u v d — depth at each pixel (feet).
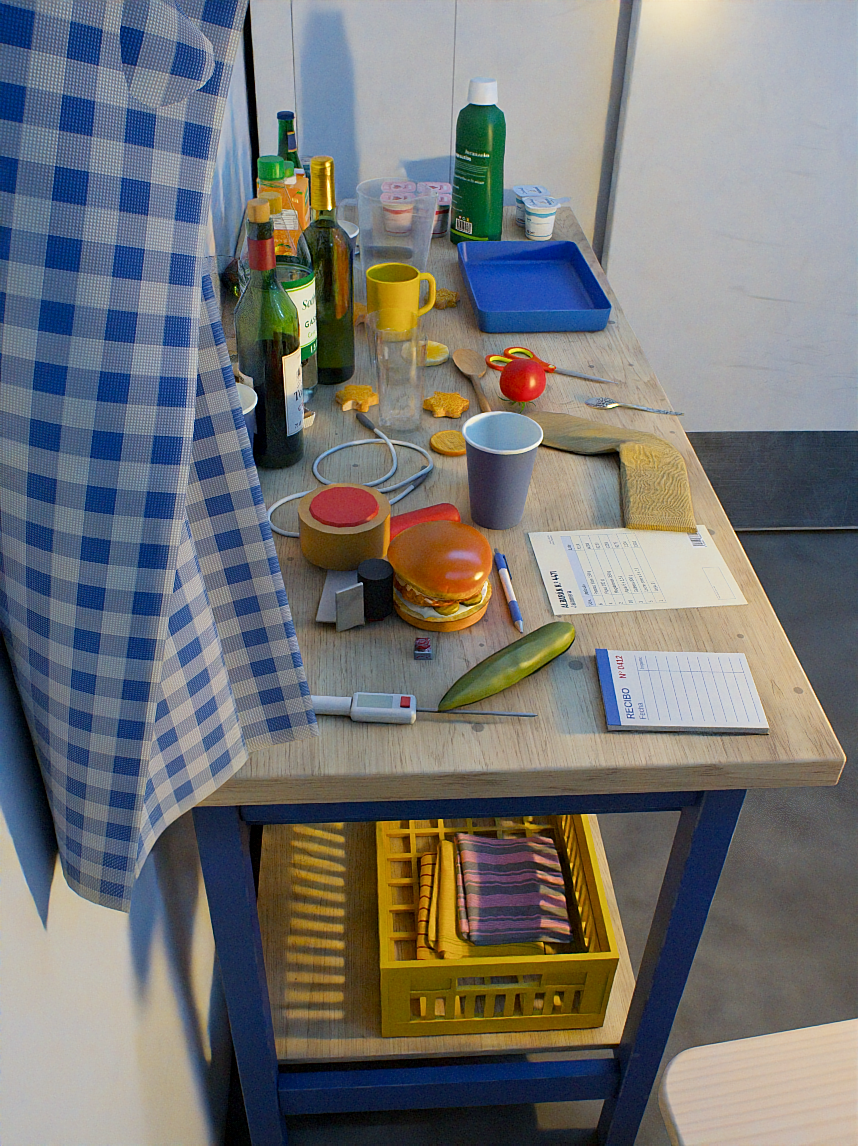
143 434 1.742
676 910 3.810
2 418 1.703
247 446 2.351
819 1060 3.065
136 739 2.058
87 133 1.531
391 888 5.278
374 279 5.104
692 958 4.010
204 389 2.243
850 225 7.525
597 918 4.684
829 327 8.009
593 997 4.547
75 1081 2.523
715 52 6.763
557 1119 5.179
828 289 7.818
